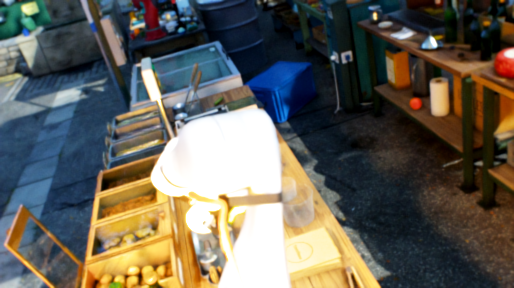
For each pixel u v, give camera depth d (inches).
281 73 169.41
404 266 94.80
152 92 69.01
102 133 190.13
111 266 54.70
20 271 121.45
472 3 112.36
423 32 120.07
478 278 88.33
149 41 173.57
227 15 202.77
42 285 114.39
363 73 159.12
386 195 115.87
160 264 56.13
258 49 214.91
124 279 53.07
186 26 179.39
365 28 135.85
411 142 134.38
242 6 203.43
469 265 91.46
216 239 60.30
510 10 110.60
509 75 84.38
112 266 54.73
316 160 137.02
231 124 20.79
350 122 152.72
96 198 66.50
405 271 93.62
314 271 51.28
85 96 237.42
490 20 105.23
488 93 91.68
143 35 181.24
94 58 294.88
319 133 150.80
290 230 58.93
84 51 291.78
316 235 55.22
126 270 55.41
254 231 22.42
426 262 94.47
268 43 248.63
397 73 139.07
